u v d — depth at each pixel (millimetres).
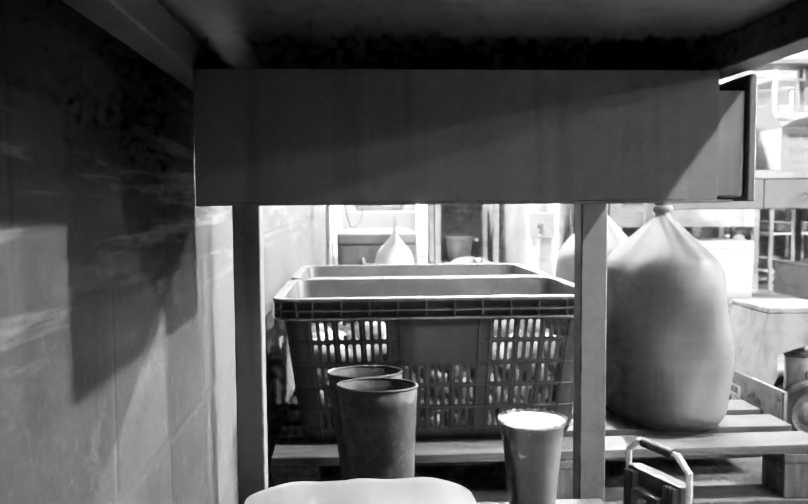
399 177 731
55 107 575
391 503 1021
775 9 635
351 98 724
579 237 1199
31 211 528
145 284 813
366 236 4218
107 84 696
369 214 5596
